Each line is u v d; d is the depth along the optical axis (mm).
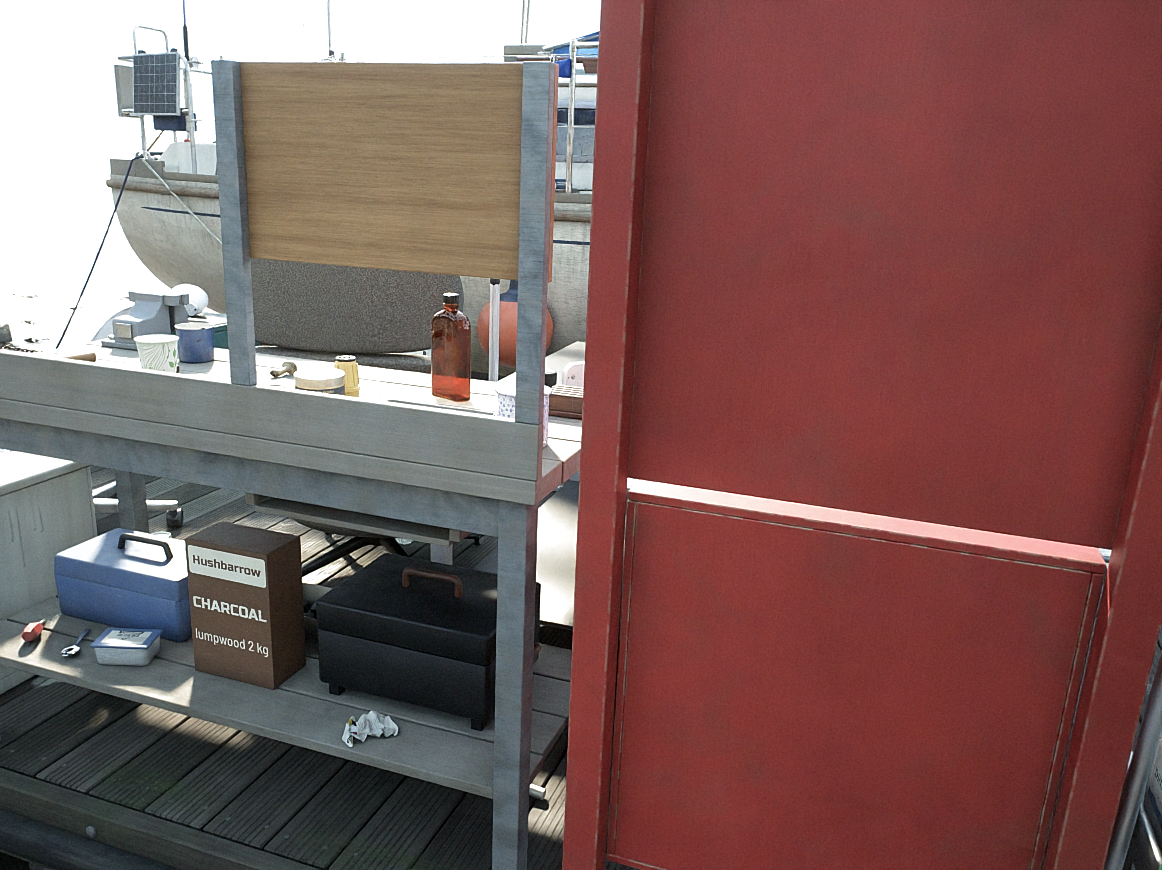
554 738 1797
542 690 1950
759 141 1239
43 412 1728
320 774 2062
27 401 1734
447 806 1978
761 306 1292
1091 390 1181
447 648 1759
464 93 1327
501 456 1430
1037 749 1317
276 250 1496
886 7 1151
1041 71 1113
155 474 1727
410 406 1471
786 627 1398
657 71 1260
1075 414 1194
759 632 1414
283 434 1557
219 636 1919
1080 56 1096
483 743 1762
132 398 1647
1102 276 1145
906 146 1182
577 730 1496
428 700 1805
